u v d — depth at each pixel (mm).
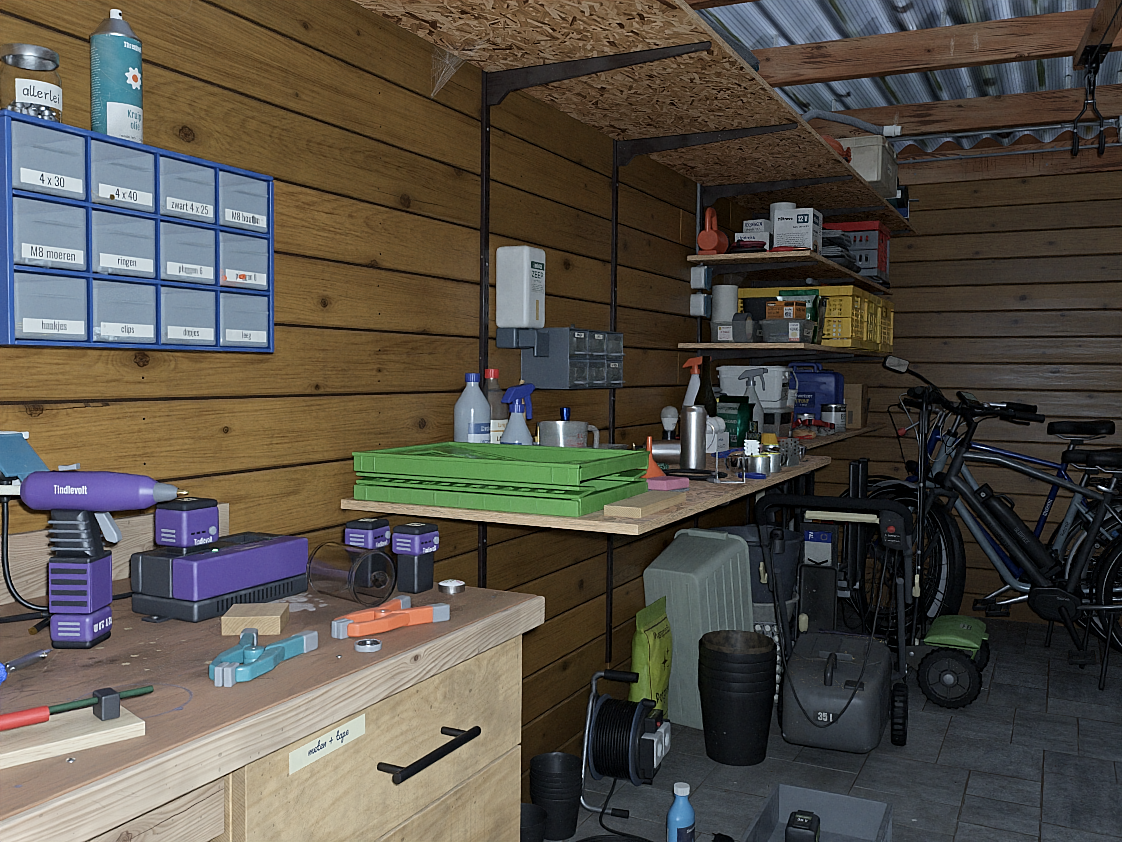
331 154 1919
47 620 1218
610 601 3163
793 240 3649
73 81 1421
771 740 3342
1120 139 3822
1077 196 4807
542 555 2760
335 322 1947
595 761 2798
